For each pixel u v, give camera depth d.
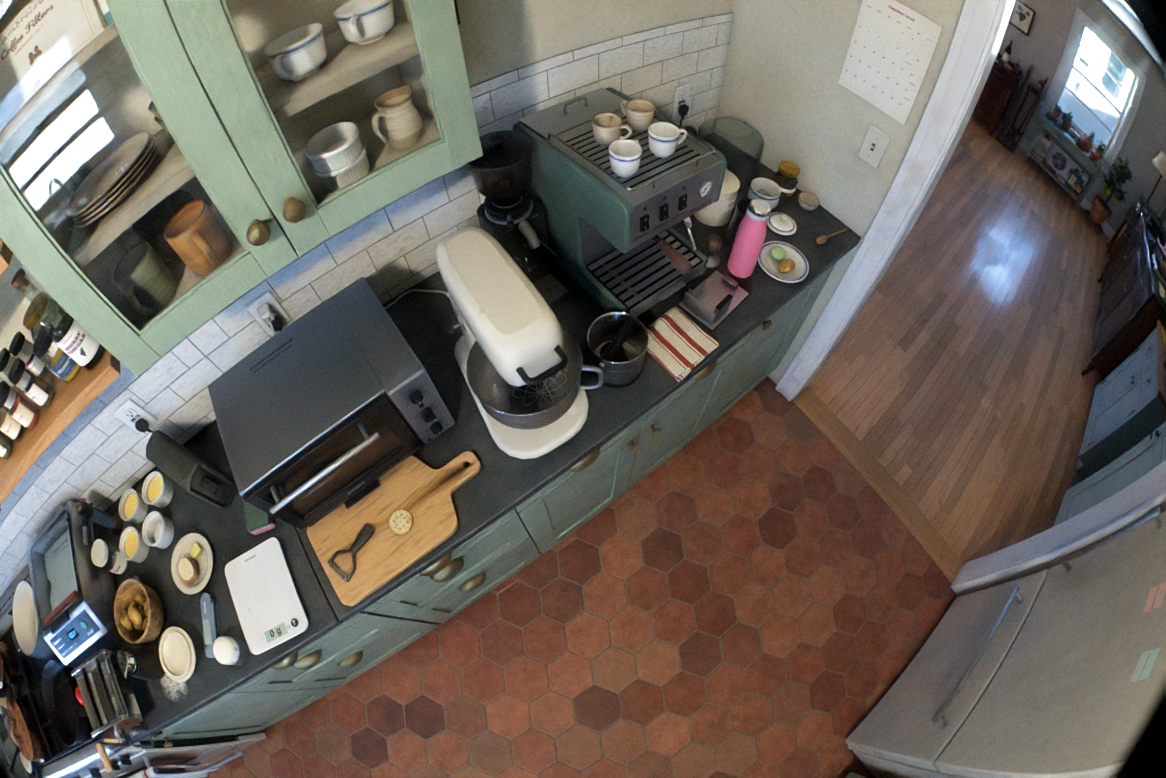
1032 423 1.836
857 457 1.862
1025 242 2.514
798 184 1.367
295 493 0.732
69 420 0.533
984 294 2.271
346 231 0.985
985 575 1.321
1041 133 2.848
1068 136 2.472
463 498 0.954
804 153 1.274
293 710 1.337
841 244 1.250
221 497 0.923
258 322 0.981
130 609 0.739
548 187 1.021
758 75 1.229
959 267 2.380
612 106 0.996
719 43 1.209
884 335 2.157
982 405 1.922
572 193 0.948
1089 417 1.704
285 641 0.808
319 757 1.363
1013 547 1.255
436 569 0.989
